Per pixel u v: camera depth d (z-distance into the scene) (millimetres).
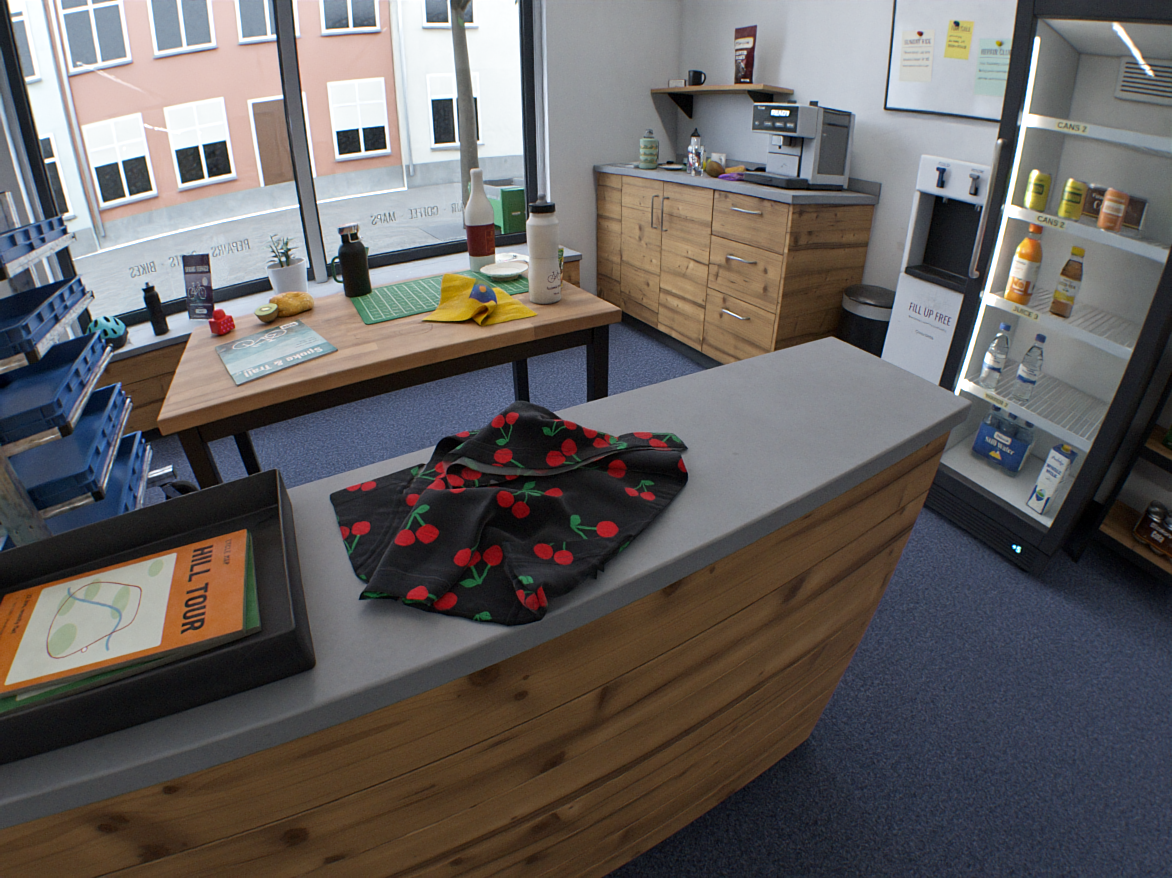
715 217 2234
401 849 430
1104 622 1194
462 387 2517
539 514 416
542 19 2402
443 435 2150
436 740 370
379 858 420
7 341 791
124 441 1480
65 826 229
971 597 1346
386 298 1287
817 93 2153
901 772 947
